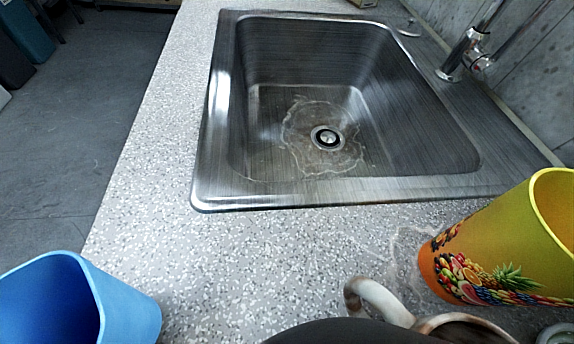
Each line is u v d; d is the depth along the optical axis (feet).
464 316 0.384
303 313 0.635
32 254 3.307
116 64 6.032
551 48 1.071
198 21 1.551
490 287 0.512
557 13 1.047
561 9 1.033
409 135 1.536
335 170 1.632
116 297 0.400
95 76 5.678
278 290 0.662
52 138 4.497
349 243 0.762
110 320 0.339
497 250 0.468
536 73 1.134
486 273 0.504
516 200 0.445
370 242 0.770
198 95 1.118
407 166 1.555
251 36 1.776
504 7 1.083
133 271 0.656
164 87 1.129
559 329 0.602
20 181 3.926
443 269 0.626
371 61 1.976
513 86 1.238
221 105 1.080
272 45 1.857
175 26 1.484
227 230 0.749
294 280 0.681
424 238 0.796
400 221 0.826
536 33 1.128
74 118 4.841
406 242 0.782
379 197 0.861
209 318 0.609
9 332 0.390
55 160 4.223
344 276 0.701
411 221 0.830
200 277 0.663
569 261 0.361
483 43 1.195
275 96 2.047
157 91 1.107
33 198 3.778
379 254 0.750
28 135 4.486
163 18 7.701
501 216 0.467
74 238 3.482
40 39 5.698
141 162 0.868
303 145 1.741
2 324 0.380
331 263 0.719
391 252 0.757
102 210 0.749
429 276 0.688
